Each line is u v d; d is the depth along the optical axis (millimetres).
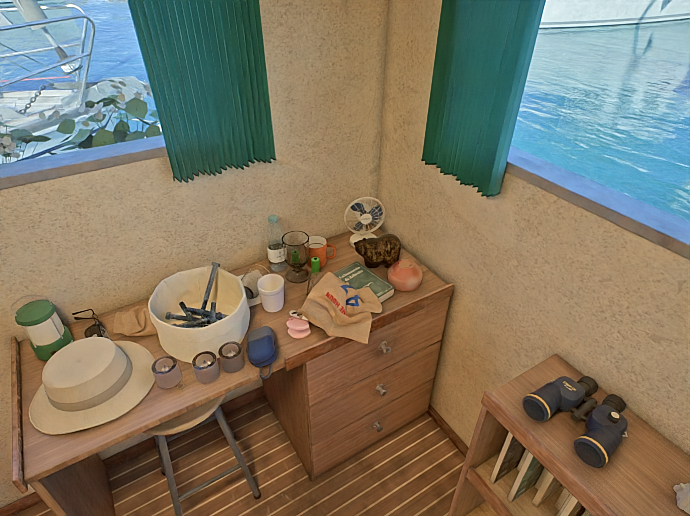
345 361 1395
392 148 1582
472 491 1459
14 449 1019
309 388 1369
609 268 1013
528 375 1163
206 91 1200
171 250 1419
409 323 1475
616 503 910
